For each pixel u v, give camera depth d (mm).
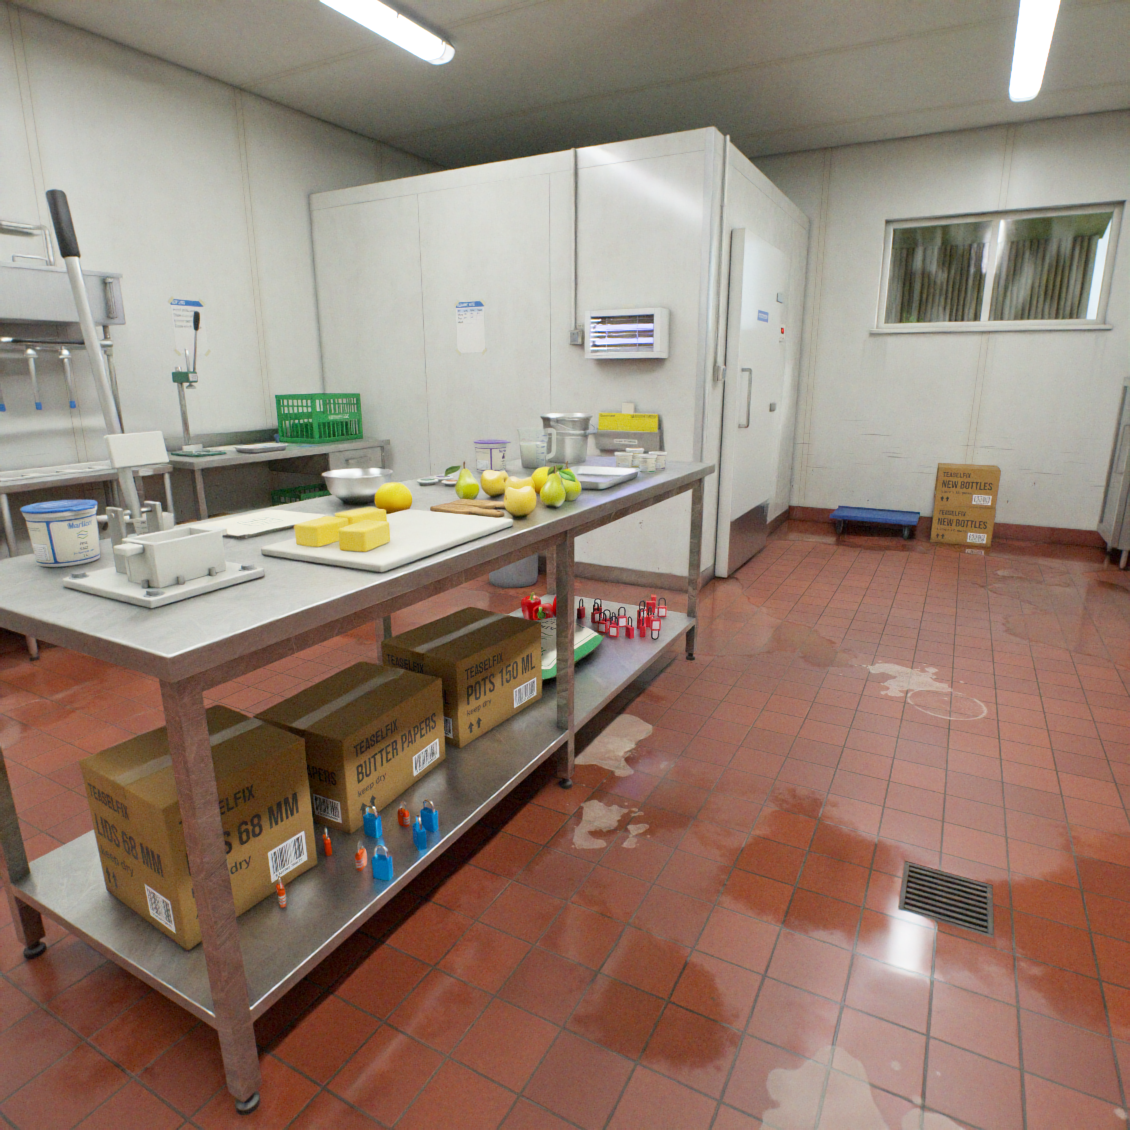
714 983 1482
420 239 4477
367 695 1809
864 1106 1224
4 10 3215
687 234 3697
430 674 2031
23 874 1501
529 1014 1411
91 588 1214
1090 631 3497
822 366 5838
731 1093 1250
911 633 3485
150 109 3846
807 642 3376
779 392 5402
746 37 3661
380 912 1684
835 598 4035
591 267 3985
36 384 3226
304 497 4513
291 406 4556
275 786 1426
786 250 5083
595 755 2383
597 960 1543
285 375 4844
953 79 4163
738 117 4826
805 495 6133
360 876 1509
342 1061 1312
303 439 4571
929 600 3992
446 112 4722
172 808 1245
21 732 2533
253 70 4026
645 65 4004
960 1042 1341
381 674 1934
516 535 1680
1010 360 5212
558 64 3990
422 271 4523
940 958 1539
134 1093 1247
